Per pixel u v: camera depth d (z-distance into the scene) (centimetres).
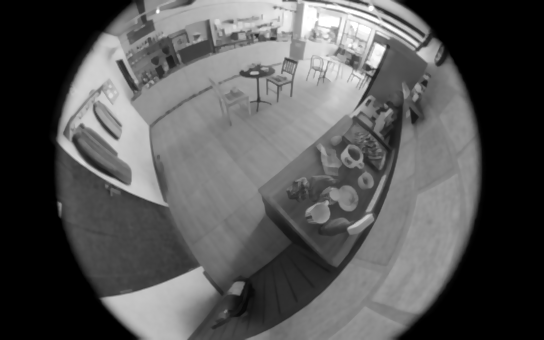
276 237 135.9
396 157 58.3
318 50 393.2
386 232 29.9
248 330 24.2
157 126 223.8
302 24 379.3
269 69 176.5
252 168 175.9
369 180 57.9
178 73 188.7
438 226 8.9
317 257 59.8
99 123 48.0
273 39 277.2
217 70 251.9
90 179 29.3
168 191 155.5
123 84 113.6
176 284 59.3
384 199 45.9
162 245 83.3
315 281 39.8
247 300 46.4
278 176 62.9
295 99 252.5
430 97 29.7
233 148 190.8
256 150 189.4
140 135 157.7
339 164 66.1
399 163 51.6
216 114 228.7
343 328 9.5
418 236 14.6
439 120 19.9
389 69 84.6
